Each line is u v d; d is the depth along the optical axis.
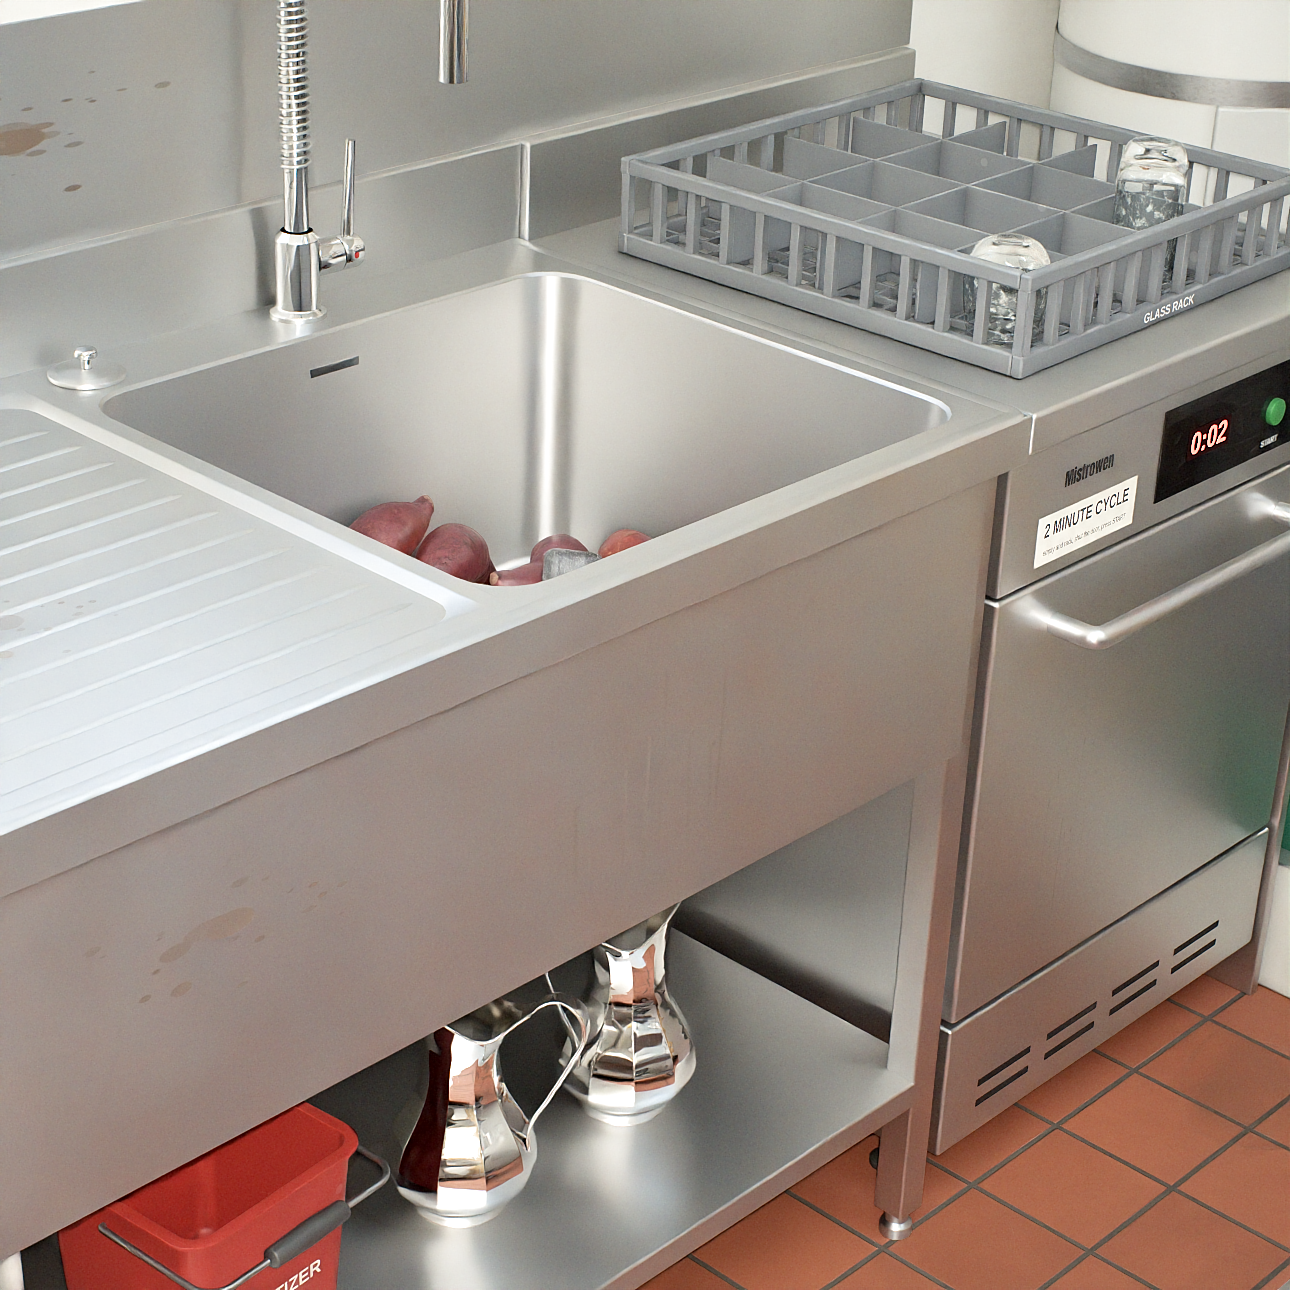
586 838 2.081
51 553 2.015
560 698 1.999
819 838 2.709
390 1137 2.393
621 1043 2.497
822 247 2.545
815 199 2.680
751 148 2.939
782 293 2.577
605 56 2.751
